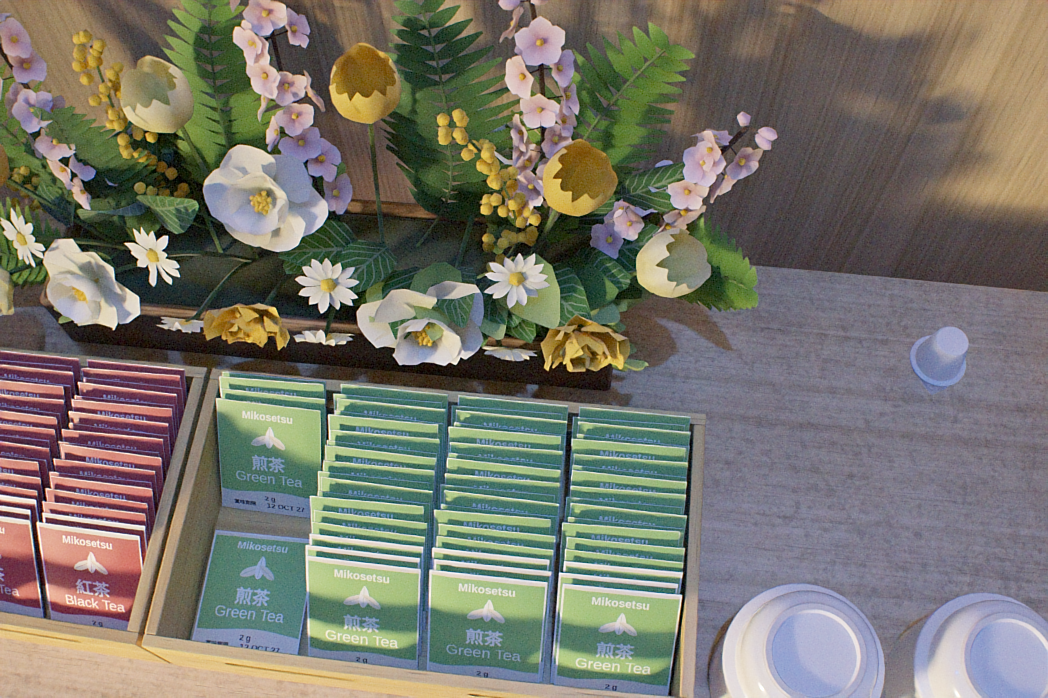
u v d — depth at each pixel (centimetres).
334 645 55.8
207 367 66.2
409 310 55.5
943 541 60.2
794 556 60.0
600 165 51.7
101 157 55.8
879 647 52.0
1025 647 49.6
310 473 59.4
